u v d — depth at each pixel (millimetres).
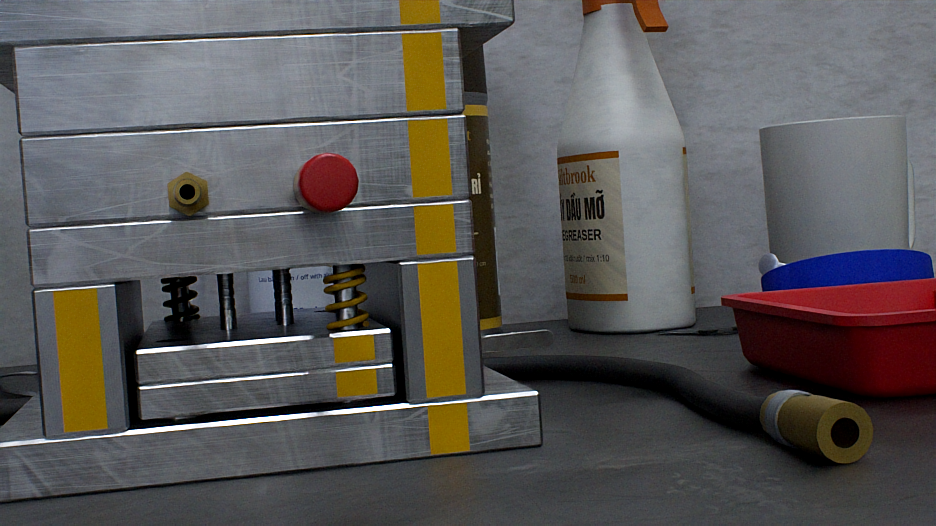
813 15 1024
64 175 431
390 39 452
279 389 448
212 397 444
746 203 1017
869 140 874
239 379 446
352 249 451
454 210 458
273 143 445
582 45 878
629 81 845
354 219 451
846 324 509
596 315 853
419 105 454
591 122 848
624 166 834
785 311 563
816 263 738
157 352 440
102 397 435
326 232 449
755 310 599
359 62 450
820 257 737
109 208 435
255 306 841
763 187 1019
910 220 959
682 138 854
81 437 435
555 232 987
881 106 1037
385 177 452
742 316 632
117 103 434
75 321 433
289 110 445
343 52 448
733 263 1016
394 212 453
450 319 458
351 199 414
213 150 441
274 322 522
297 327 489
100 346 435
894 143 883
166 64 437
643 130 836
